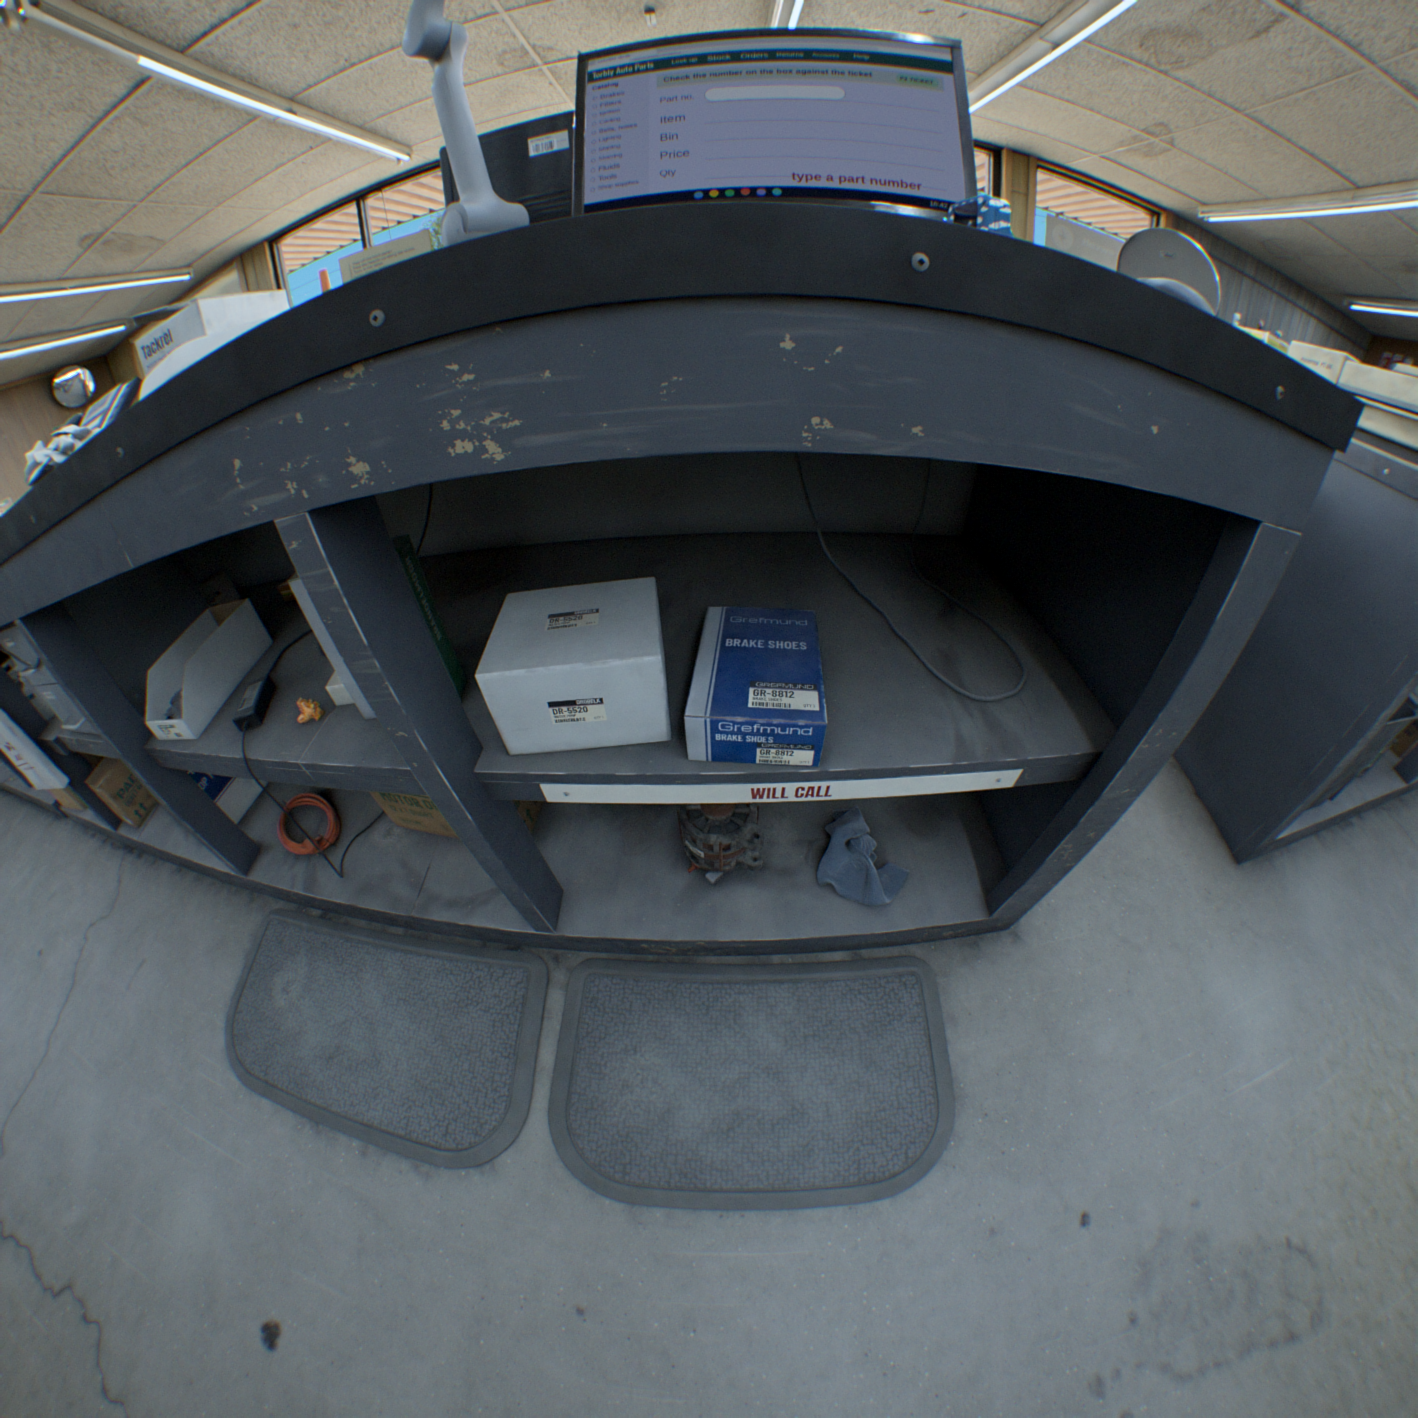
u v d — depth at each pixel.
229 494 0.264
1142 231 0.251
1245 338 0.153
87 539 0.265
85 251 0.921
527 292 0.199
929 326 0.208
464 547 1.044
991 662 0.658
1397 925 0.446
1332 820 0.701
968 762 0.525
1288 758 0.644
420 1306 0.317
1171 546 0.417
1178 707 0.392
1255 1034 0.467
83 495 0.229
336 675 0.652
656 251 0.187
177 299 2.258
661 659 0.502
